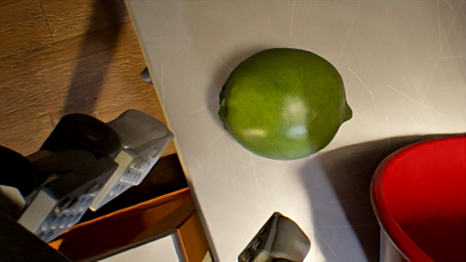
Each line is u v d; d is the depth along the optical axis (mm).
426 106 314
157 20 290
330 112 249
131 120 115
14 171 75
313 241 290
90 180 88
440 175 292
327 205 295
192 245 310
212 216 282
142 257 265
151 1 291
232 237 283
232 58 295
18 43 1058
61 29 1077
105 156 97
